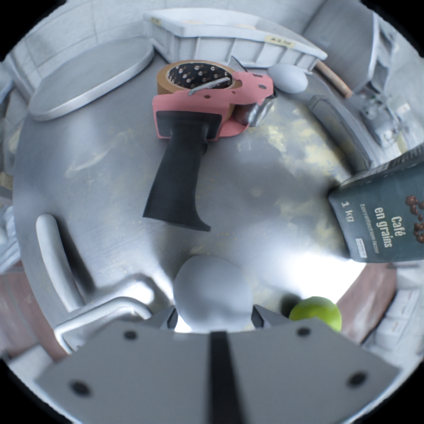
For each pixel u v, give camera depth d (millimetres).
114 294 134
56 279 94
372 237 139
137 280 142
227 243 166
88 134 159
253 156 192
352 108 314
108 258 141
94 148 157
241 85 145
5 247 273
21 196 121
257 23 251
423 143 52
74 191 144
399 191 88
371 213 132
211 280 102
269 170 192
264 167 191
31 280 106
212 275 105
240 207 176
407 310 772
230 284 103
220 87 179
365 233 149
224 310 93
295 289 170
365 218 143
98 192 150
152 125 176
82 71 156
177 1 135
